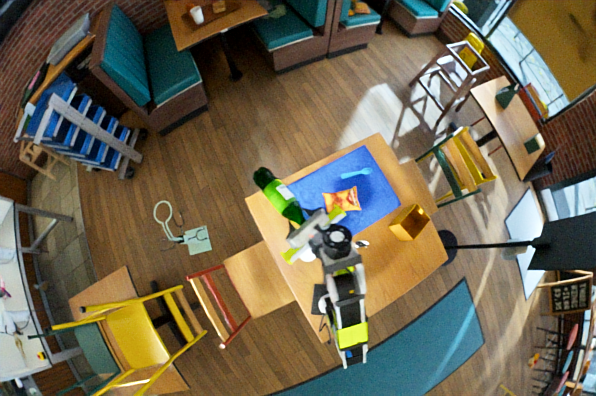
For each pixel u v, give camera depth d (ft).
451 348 4.916
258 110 6.422
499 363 4.588
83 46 3.105
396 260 3.195
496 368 4.548
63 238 5.492
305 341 5.124
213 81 6.680
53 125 2.616
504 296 5.206
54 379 2.656
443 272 5.470
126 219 5.717
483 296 5.257
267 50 5.873
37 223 5.549
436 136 6.332
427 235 3.271
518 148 3.669
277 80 6.661
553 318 4.701
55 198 5.813
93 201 5.816
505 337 4.837
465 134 3.514
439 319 5.155
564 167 4.139
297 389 4.771
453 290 5.326
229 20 4.262
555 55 2.591
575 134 3.175
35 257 5.120
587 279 2.570
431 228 3.294
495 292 5.260
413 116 6.459
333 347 5.084
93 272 5.312
